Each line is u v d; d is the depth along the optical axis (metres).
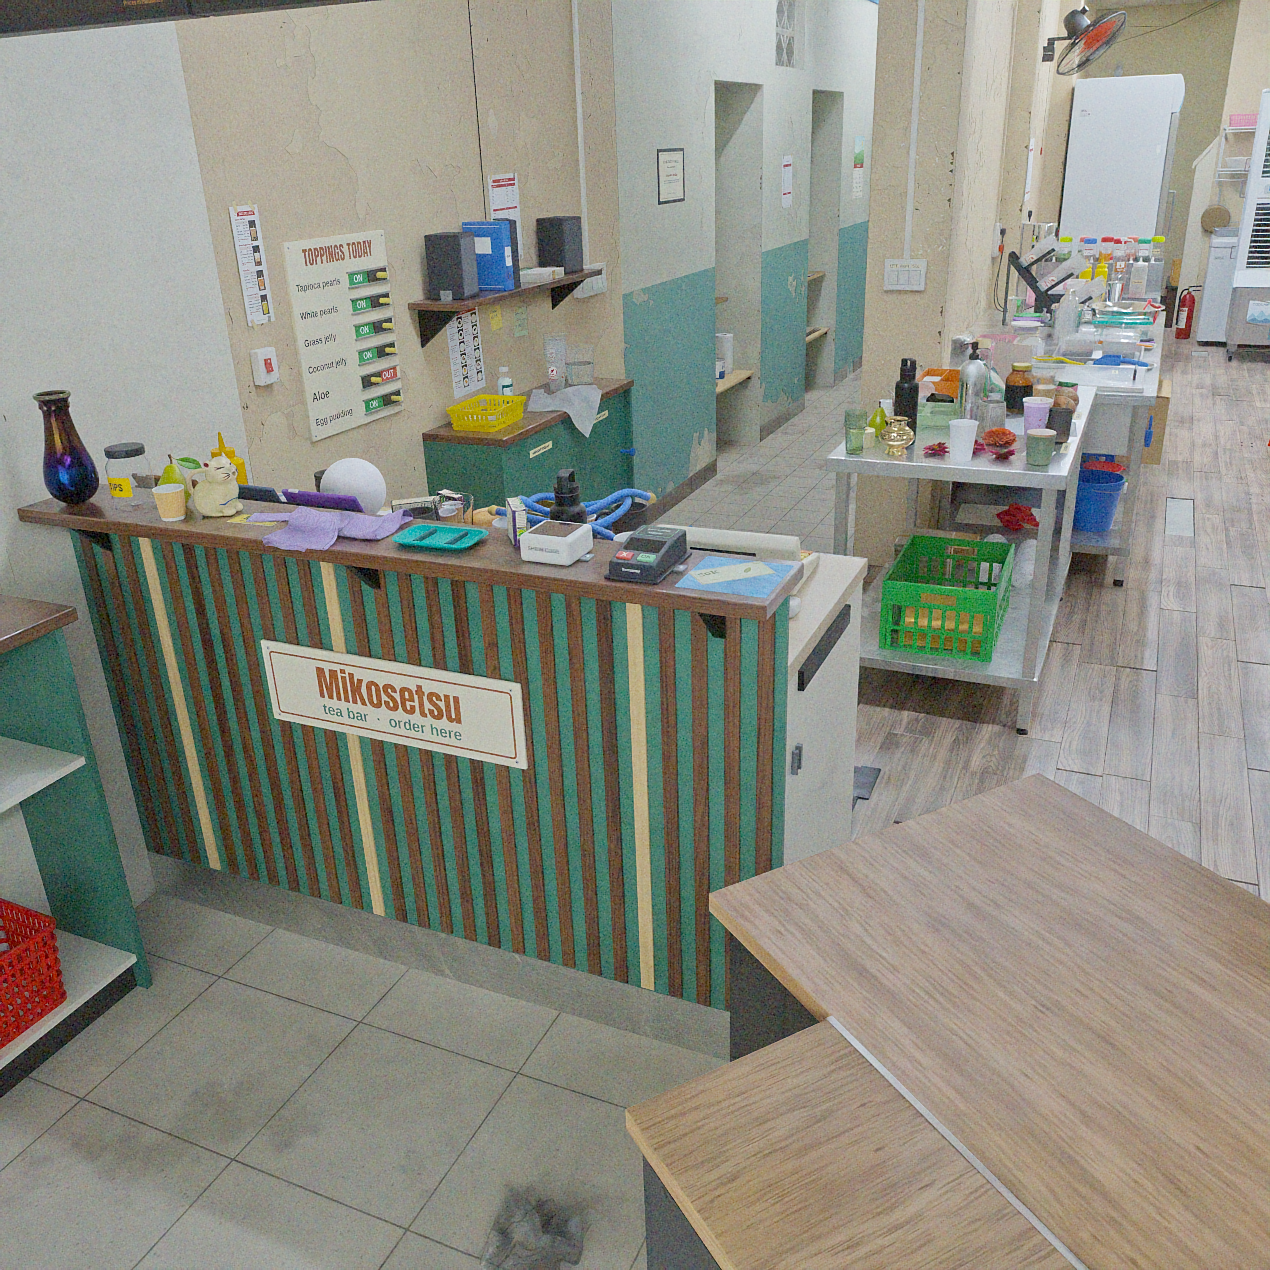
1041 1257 0.991
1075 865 1.516
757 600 1.816
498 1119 2.243
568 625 2.103
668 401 5.723
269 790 2.639
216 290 2.893
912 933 1.399
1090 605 4.554
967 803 1.665
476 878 2.467
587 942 2.393
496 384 4.196
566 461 4.133
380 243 3.448
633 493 2.547
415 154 3.566
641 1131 1.133
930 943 1.380
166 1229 2.038
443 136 3.688
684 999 2.350
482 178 3.919
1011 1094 1.160
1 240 2.343
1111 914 1.419
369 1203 2.073
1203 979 1.306
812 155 8.114
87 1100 2.325
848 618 2.307
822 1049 1.226
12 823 2.553
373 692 2.360
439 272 3.622
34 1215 2.074
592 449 4.362
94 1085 2.362
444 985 2.609
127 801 2.850
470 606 2.190
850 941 1.389
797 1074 1.195
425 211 3.653
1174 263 10.563
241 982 2.642
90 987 2.497
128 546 2.511
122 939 2.595
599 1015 2.469
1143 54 10.676
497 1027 2.478
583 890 2.341
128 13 2.053
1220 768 3.370
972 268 5.948
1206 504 5.709
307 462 3.295
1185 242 10.253
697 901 2.227
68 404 2.389
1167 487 6.000
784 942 1.391
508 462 3.753
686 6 5.285
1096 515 4.818
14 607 2.279
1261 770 3.357
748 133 6.506
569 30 4.337
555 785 2.264
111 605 2.621
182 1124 2.258
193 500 2.463
